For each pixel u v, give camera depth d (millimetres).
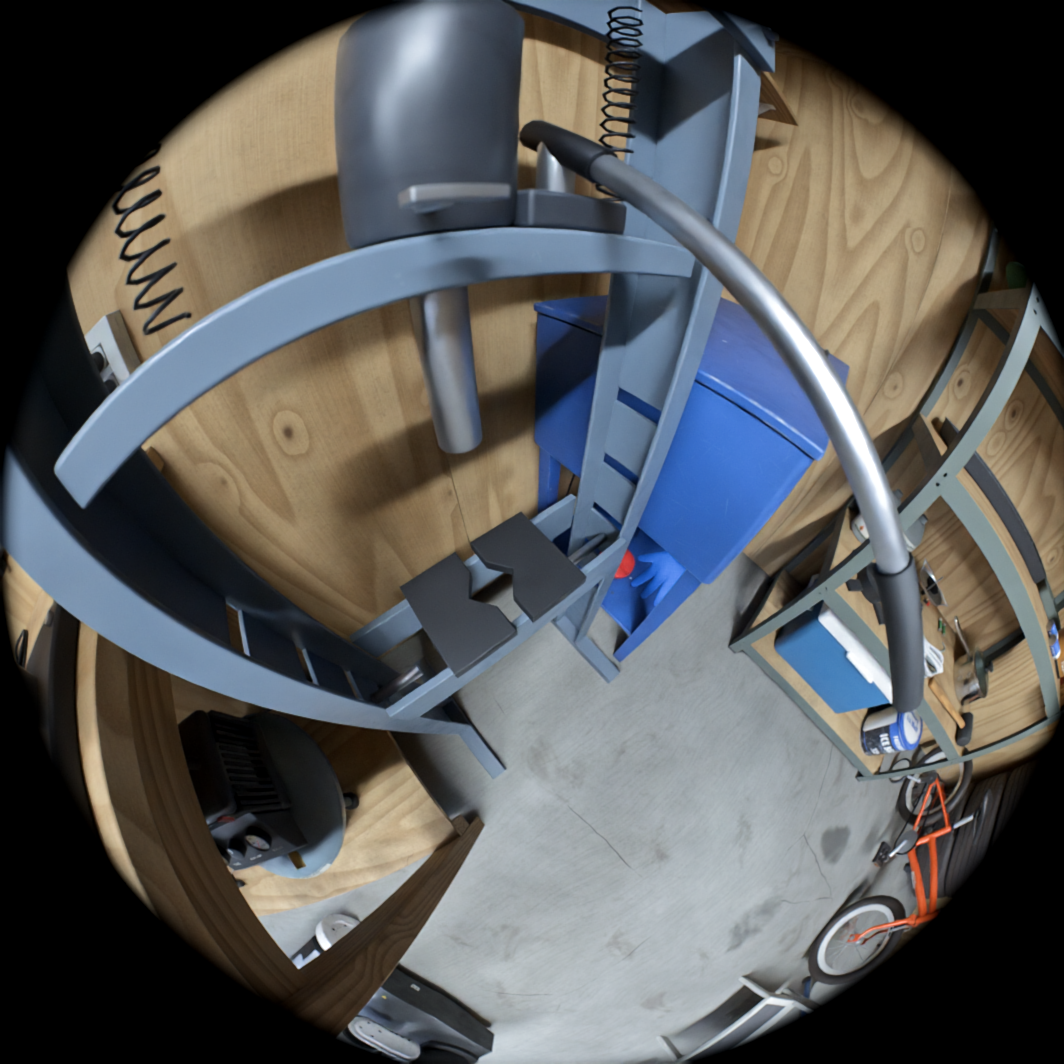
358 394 385
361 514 527
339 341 313
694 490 389
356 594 644
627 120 78
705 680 895
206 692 410
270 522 392
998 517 191
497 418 611
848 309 446
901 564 75
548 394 524
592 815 653
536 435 625
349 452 435
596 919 432
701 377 294
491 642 344
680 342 268
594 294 531
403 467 532
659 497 449
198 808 80
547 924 423
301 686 175
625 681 900
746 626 953
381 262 77
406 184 61
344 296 77
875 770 510
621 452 428
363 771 525
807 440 233
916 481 488
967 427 175
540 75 121
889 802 444
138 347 102
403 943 111
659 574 885
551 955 341
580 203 99
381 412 432
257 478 337
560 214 100
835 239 346
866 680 544
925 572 479
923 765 318
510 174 76
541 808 665
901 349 374
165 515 106
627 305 278
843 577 513
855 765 577
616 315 279
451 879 295
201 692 397
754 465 299
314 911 302
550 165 90
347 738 566
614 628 1007
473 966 291
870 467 75
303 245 192
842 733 636
